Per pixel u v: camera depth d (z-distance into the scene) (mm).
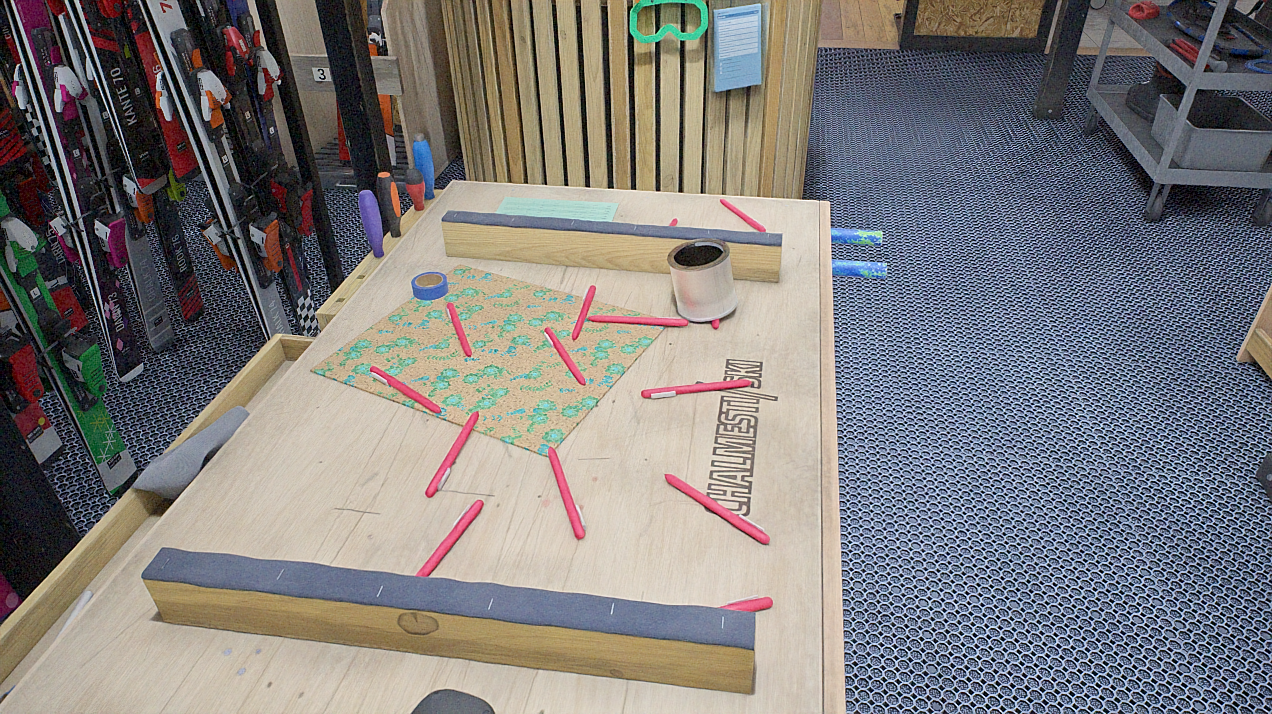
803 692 709
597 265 1308
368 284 1285
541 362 1102
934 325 2682
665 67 2316
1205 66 2950
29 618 826
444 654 741
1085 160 3757
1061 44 3975
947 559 1901
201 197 3608
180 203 3557
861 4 6191
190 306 2762
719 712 696
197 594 744
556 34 2327
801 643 749
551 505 894
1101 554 1903
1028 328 2665
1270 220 3132
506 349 1129
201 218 3443
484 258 1341
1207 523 1973
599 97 2365
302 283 2458
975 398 2382
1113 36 5365
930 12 5089
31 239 1541
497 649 724
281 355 1218
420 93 3482
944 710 1602
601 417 1013
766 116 2540
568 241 1293
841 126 4162
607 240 1279
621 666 712
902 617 1775
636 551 840
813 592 794
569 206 1495
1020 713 1591
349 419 1019
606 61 2333
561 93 2420
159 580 740
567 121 2428
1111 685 1640
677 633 680
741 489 908
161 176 2215
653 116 2391
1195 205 3355
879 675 1669
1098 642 1727
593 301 1225
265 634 765
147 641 764
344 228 3331
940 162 3770
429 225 1447
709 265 1127
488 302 1228
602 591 800
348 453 968
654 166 2478
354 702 710
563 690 715
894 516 2011
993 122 4155
